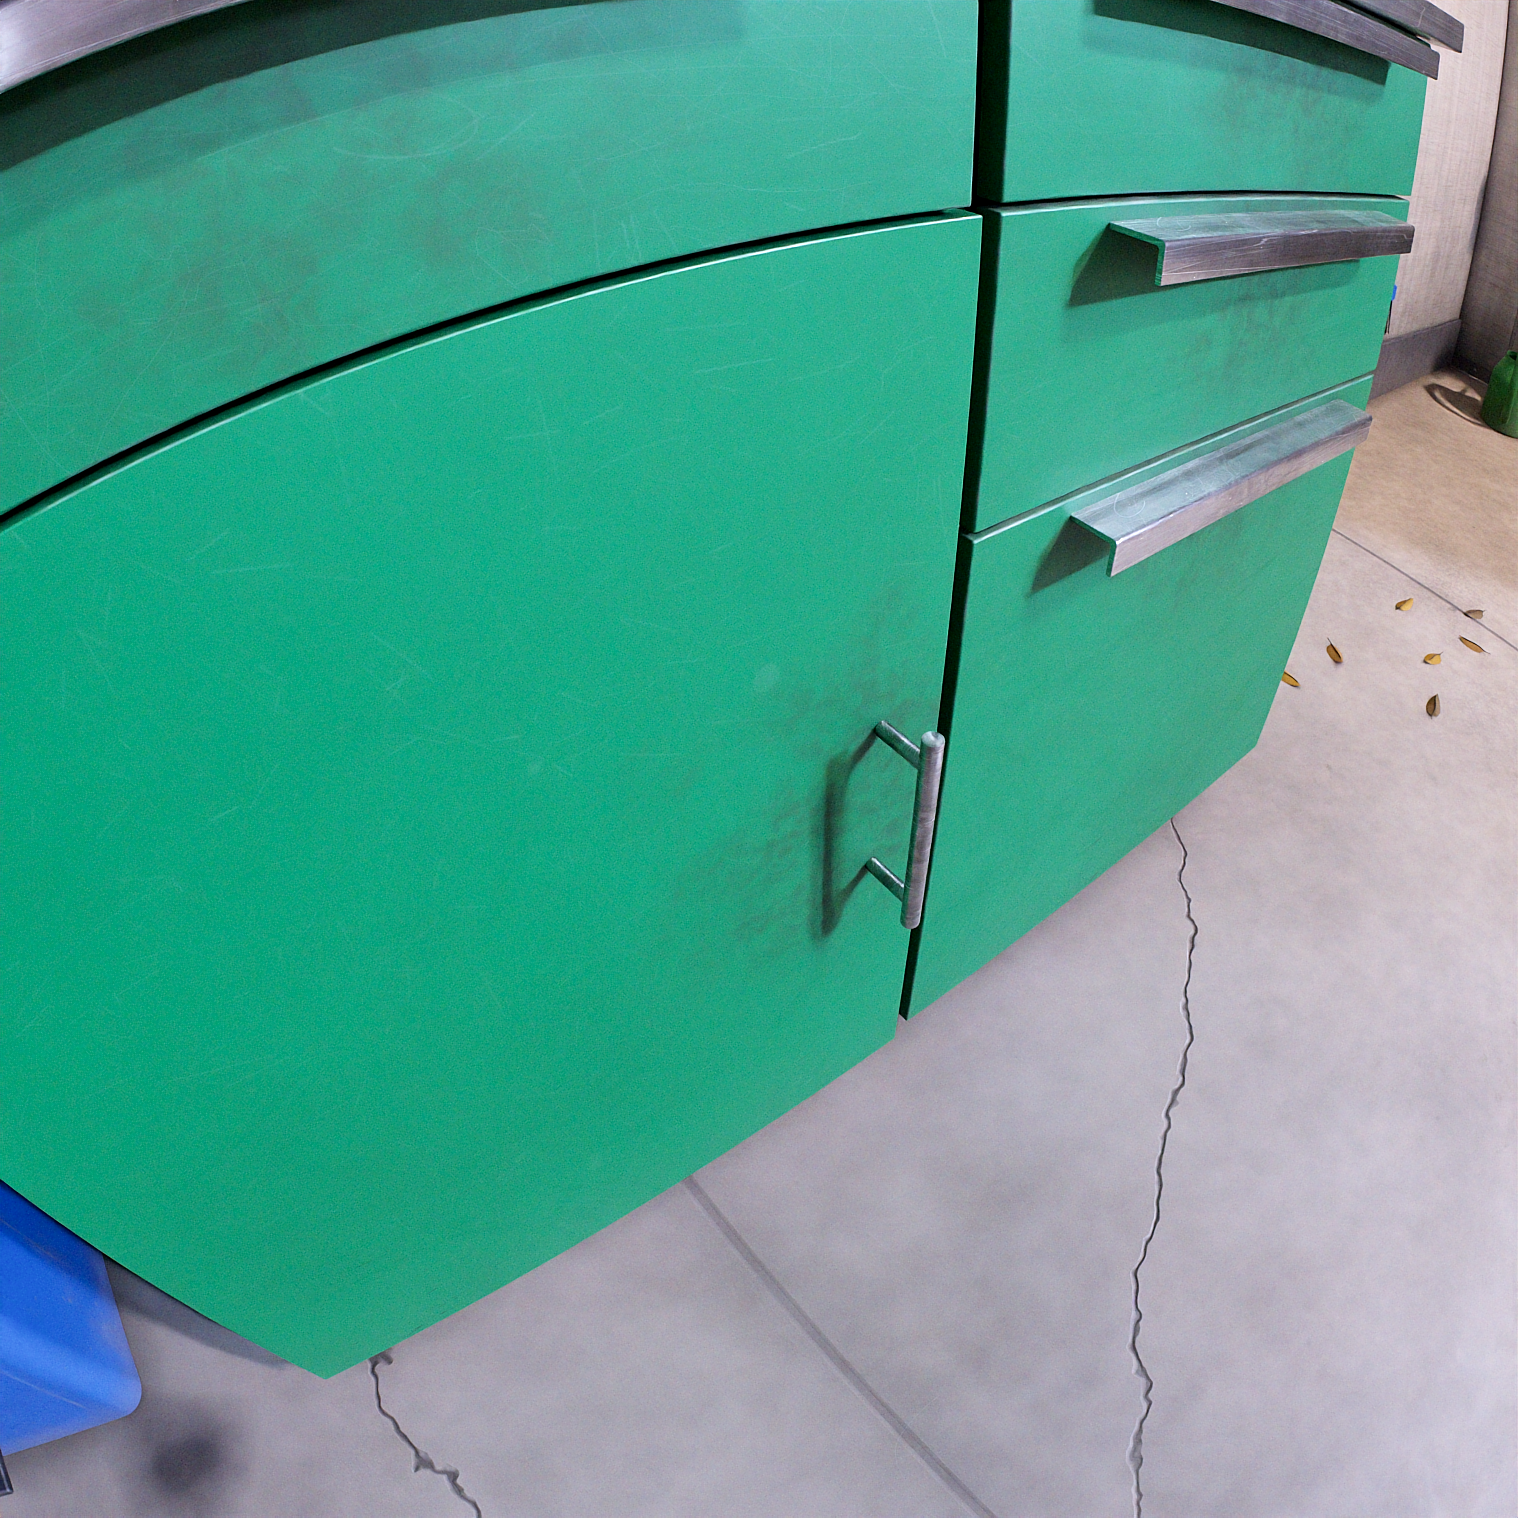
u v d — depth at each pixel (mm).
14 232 161
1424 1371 599
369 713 325
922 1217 769
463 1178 528
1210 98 394
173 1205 385
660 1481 603
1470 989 884
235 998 351
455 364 273
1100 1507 568
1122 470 536
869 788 555
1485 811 1070
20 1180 312
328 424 258
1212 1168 779
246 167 195
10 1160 304
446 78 214
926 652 514
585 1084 549
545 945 456
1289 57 407
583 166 257
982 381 427
